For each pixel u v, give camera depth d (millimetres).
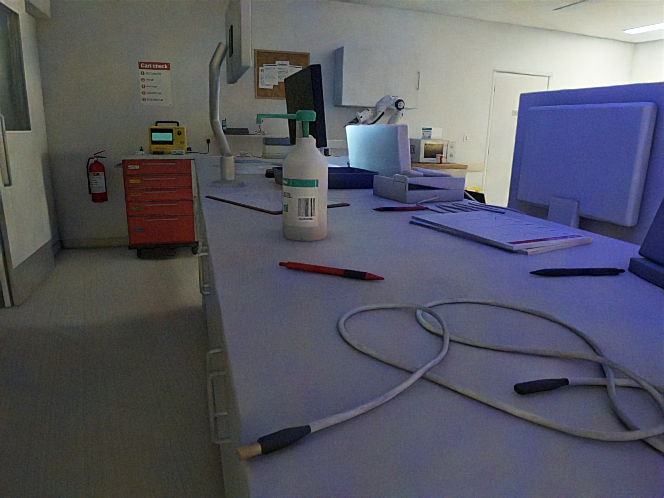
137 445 1755
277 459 243
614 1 4264
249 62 1125
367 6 4847
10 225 2973
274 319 426
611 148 895
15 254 3034
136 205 4100
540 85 5763
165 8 4281
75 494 1495
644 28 5143
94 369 2302
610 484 226
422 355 363
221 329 407
